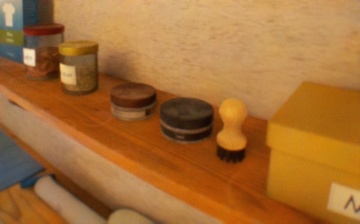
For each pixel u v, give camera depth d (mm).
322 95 287
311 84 323
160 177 281
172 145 339
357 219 189
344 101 268
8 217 602
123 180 620
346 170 192
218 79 450
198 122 339
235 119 294
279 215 218
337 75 337
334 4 336
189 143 341
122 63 592
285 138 225
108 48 618
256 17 404
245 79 420
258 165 292
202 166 295
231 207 232
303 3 360
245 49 418
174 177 278
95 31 643
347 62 329
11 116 1011
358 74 321
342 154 194
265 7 394
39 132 870
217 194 250
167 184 276
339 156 196
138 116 405
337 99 274
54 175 743
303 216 214
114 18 599
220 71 447
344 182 197
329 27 341
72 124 390
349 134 204
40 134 866
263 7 396
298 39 367
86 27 664
